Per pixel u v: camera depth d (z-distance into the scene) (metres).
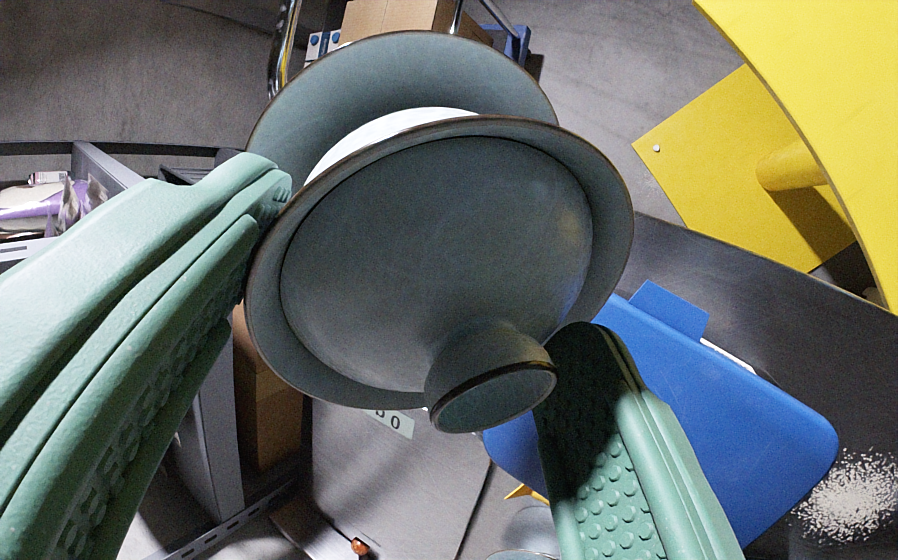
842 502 0.147
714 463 0.132
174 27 0.849
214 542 0.384
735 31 0.193
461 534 0.305
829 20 0.150
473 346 0.064
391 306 0.066
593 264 0.098
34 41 0.535
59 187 0.444
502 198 0.063
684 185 0.846
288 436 0.529
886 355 0.134
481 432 0.301
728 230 0.802
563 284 0.078
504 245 0.065
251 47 1.095
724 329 0.194
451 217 0.061
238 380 0.463
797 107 0.182
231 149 1.035
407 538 0.347
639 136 0.896
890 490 0.125
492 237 0.064
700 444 0.135
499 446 0.192
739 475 0.126
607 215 0.082
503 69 0.093
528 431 0.181
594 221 0.088
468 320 0.071
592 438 0.068
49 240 0.186
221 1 0.893
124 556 0.318
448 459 0.297
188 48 0.917
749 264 0.181
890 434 0.130
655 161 0.875
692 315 0.139
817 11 0.154
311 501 0.479
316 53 0.972
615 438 0.063
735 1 0.187
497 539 0.311
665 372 0.142
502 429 0.189
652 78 0.846
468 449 0.284
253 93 1.182
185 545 0.341
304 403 0.433
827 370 0.158
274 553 0.414
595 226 0.089
